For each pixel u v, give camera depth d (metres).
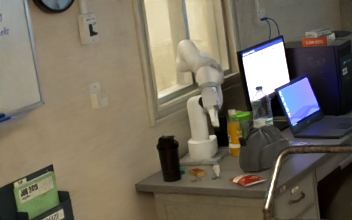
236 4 4.675
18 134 3.330
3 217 3.259
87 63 3.672
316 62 4.575
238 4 4.738
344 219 4.601
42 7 3.403
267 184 3.610
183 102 4.262
